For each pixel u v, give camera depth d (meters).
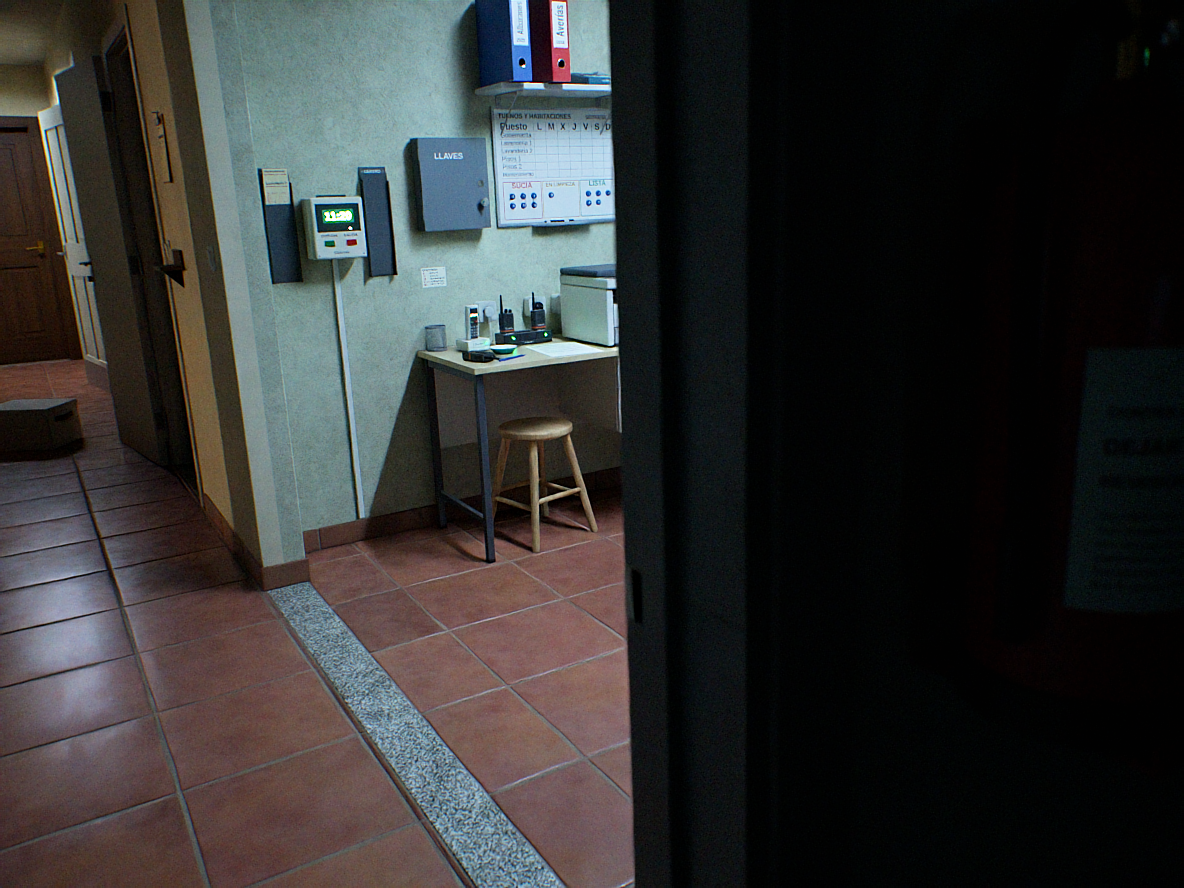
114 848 2.047
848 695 0.682
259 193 3.101
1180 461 0.550
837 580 0.652
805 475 0.616
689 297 0.626
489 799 2.146
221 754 2.374
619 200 0.678
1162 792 0.979
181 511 4.309
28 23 6.552
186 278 3.727
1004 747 0.817
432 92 3.626
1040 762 0.851
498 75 3.562
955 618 0.747
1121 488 0.556
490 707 2.535
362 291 3.637
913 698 0.739
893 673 0.721
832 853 0.707
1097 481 0.559
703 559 0.661
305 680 2.722
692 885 0.747
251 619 3.143
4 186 8.518
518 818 2.079
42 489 4.747
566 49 3.551
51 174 7.253
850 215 0.591
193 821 2.121
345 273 3.591
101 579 3.546
